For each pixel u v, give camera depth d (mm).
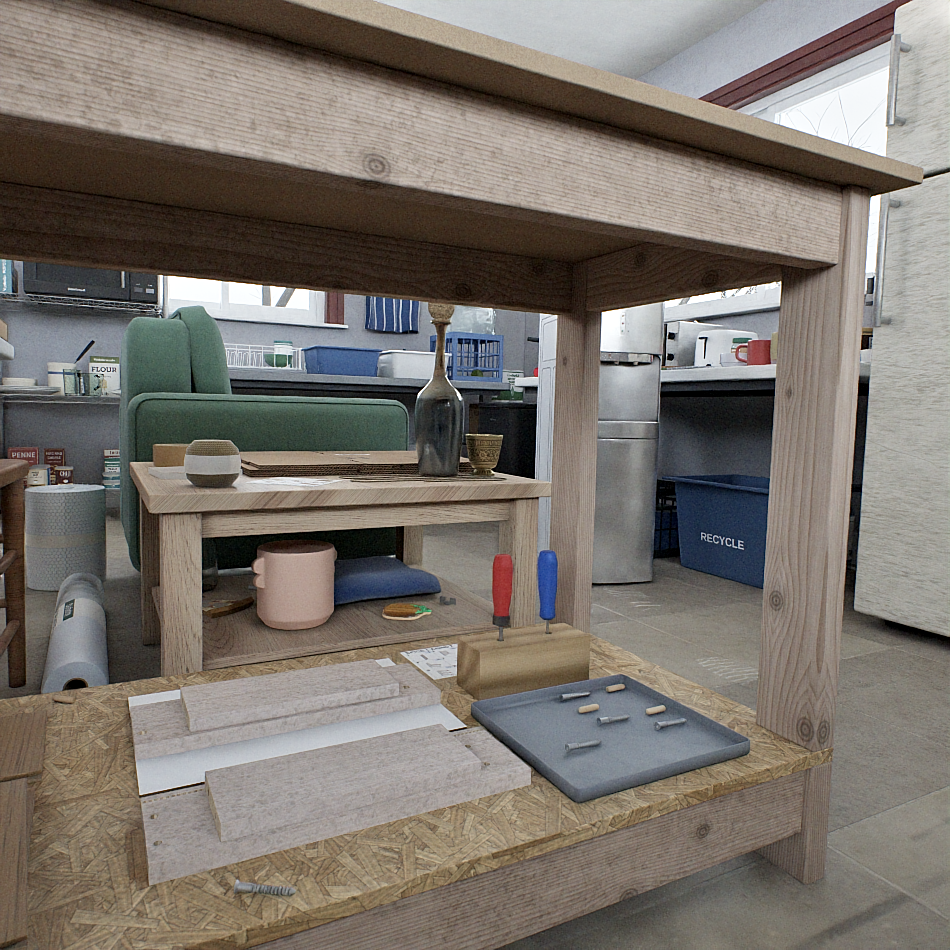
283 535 1940
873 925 812
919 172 800
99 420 3808
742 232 750
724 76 3390
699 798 777
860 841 973
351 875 618
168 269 971
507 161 614
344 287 1087
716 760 828
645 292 1113
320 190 884
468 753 768
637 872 757
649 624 1952
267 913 570
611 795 758
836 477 840
